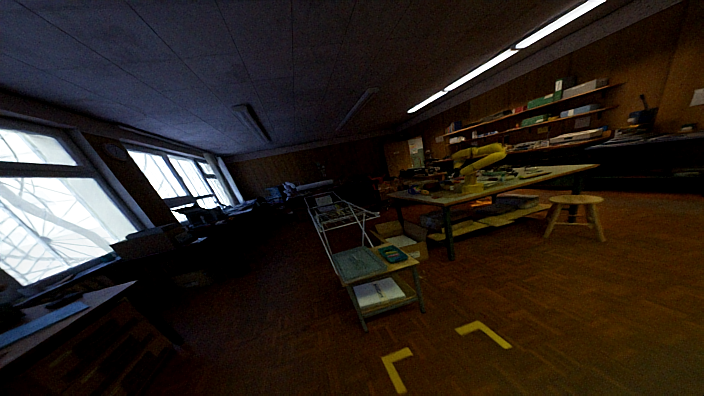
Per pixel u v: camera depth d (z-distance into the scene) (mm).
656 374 688
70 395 759
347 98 3242
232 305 1639
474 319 1048
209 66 1747
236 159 6234
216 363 1104
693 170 1959
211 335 1335
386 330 1092
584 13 2138
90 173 2060
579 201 1490
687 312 868
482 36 2181
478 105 4041
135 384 973
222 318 1494
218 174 4969
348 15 1492
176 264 2555
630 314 909
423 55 2334
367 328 1121
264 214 5206
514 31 2215
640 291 1013
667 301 934
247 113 2848
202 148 4551
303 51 1807
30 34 1147
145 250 1828
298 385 896
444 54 2417
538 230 1839
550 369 764
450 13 1702
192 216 3223
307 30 1559
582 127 2801
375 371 889
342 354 1003
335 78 2459
